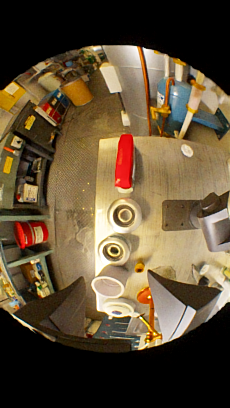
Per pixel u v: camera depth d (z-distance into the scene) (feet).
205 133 1.190
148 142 0.860
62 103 4.493
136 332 0.743
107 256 0.779
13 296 1.472
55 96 3.649
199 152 0.734
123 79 0.942
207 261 0.622
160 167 0.823
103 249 0.785
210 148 0.695
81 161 4.381
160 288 0.181
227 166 0.626
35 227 3.847
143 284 0.762
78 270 4.044
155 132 2.194
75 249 4.139
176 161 0.792
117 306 0.682
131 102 1.515
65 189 4.449
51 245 4.461
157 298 0.183
